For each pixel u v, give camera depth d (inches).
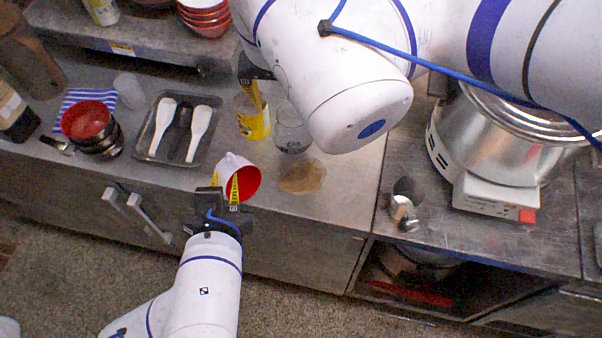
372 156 37.37
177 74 42.11
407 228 33.23
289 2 13.86
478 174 31.25
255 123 35.83
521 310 42.68
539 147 26.19
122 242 66.32
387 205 34.52
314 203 35.15
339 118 12.93
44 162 37.97
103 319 60.60
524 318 46.48
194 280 22.42
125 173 36.58
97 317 60.73
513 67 12.22
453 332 59.67
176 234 49.69
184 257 24.39
